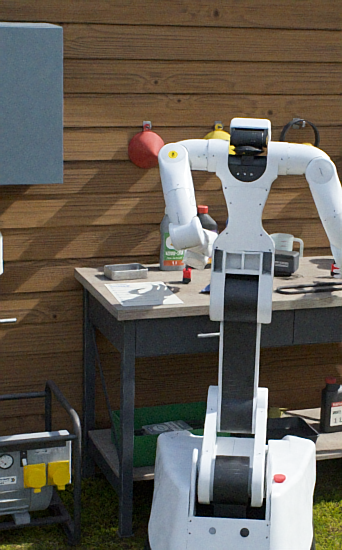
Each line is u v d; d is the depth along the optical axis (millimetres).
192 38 4443
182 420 4678
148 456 4354
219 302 3852
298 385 5031
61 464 4048
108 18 4308
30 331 4539
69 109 4352
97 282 4330
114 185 4494
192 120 4532
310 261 4791
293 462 4017
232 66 4532
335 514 4537
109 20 4311
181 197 3697
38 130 4068
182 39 4431
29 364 4575
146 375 4774
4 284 4448
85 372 4606
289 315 4269
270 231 4784
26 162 4084
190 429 4576
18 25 3976
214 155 3798
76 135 4389
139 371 4748
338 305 4296
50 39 3997
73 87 4333
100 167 4458
